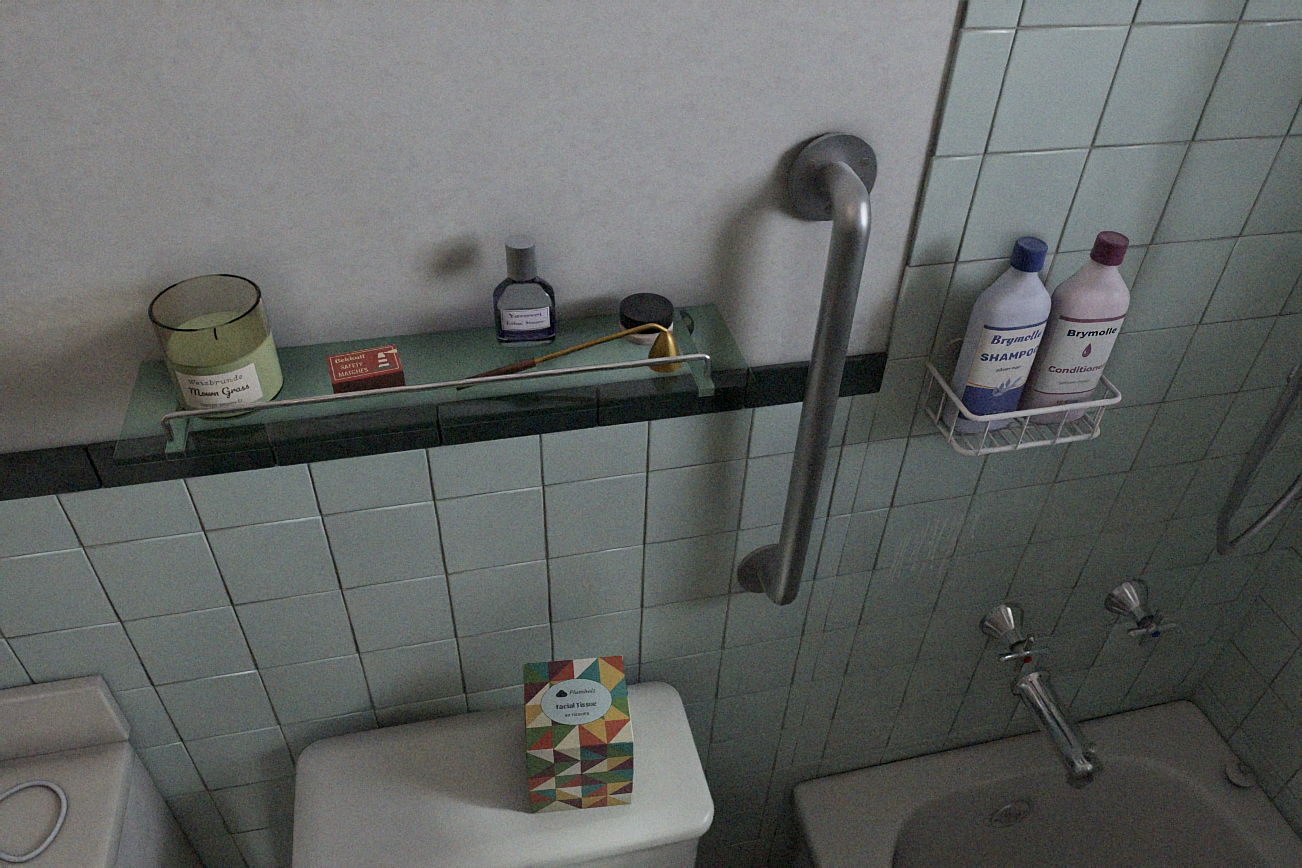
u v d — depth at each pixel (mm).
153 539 906
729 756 1411
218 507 899
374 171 736
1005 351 905
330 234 760
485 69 706
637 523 1046
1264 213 970
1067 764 1358
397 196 753
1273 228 986
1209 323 1059
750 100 770
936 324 963
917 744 1525
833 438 1033
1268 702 1487
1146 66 827
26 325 748
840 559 1172
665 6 707
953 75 791
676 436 977
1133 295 1001
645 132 767
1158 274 990
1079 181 893
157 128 678
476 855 1021
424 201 761
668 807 1070
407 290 807
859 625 1274
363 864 1007
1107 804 1615
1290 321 1086
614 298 861
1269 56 850
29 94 644
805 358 959
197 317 745
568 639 1147
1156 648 1510
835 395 899
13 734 999
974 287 943
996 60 791
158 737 1089
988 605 1315
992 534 1211
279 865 1320
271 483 896
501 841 1033
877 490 1104
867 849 1416
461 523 985
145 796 1101
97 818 978
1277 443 1233
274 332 803
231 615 993
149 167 694
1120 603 1359
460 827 1043
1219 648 1563
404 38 679
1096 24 791
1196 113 871
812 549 1146
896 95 797
